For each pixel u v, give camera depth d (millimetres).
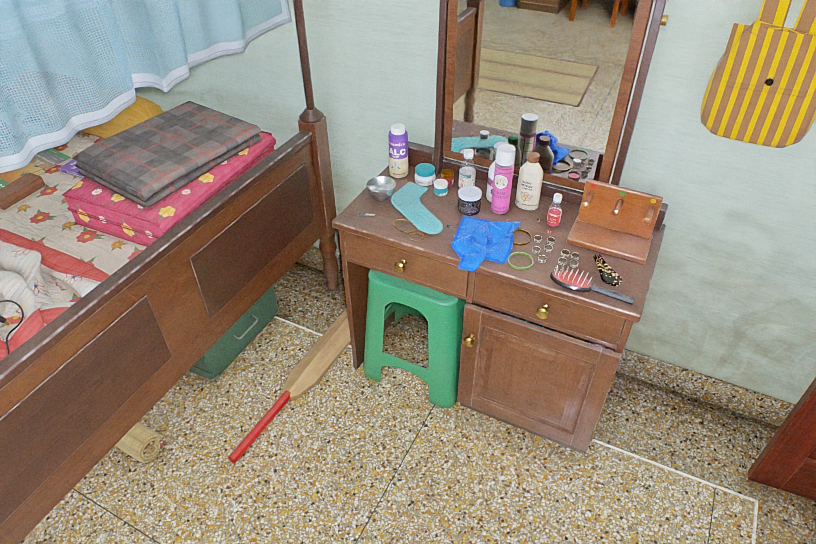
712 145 1462
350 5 1695
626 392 1999
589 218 1594
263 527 1654
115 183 1638
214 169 1756
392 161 1790
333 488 1745
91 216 1689
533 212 1678
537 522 1657
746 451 1815
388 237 1597
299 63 1907
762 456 1661
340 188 2170
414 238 1592
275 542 1621
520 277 1467
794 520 1639
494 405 1818
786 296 1612
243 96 2113
